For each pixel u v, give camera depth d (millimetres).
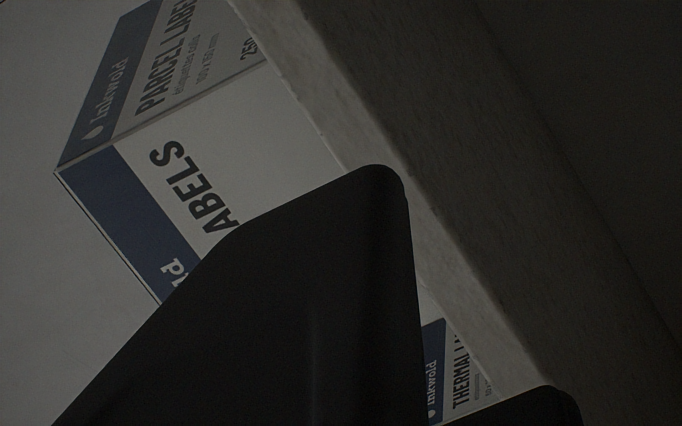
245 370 79
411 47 564
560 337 584
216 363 81
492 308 528
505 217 585
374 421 70
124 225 564
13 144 775
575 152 753
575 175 750
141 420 81
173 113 535
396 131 499
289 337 79
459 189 541
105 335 842
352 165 499
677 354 798
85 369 857
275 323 81
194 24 594
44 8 729
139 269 576
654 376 718
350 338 75
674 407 730
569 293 629
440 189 518
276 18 470
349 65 483
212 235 564
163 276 577
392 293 78
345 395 72
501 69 696
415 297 81
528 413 102
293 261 84
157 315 88
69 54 742
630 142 748
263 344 80
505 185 607
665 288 796
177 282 578
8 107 762
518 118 684
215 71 540
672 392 742
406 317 79
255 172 547
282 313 81
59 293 827
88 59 743
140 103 557
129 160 548
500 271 544
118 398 84
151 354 85
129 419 82
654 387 707
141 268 575
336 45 479
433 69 580
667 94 731
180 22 606
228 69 534
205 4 606
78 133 570
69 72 748
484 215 557
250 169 546
